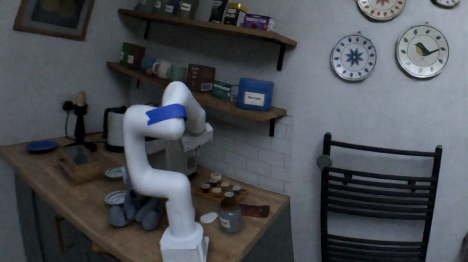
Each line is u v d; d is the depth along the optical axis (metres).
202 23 0.623
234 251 0.353
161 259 0.179
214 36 0.812
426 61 1.000
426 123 0.971
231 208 0.447
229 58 0.821
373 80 0.953
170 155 0.460
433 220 0.909
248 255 0.395
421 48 1.003
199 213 0.415
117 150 0.367
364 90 0.939
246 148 0.777
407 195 0.809
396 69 0.978
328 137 0.799
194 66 0.642
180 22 0.595
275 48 0.880
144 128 0.232
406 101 0.968
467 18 1.077
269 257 0.514
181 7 0.649
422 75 0.975
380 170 0.902
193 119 0.417
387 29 0.994
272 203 0.682
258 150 0.790
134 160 0.206
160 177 0.257
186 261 0.215
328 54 0.928
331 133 0.884
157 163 0.417
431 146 0.961
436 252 0.882
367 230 0.842
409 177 0.827
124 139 0.192
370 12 0.971
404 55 0.979
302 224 0.782
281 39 0.746
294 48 0.899
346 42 0.937
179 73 0.627
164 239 0.207
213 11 0.710
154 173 0.251
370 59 0.949
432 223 0.905
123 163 0.347
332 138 0.882
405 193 0.814
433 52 1.011
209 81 0.709
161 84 0.538
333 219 0.820
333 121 0.894
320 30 0.934
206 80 0.686
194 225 0.297
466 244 0.881
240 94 0.648
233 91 0.705
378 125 0.930
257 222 0.531
